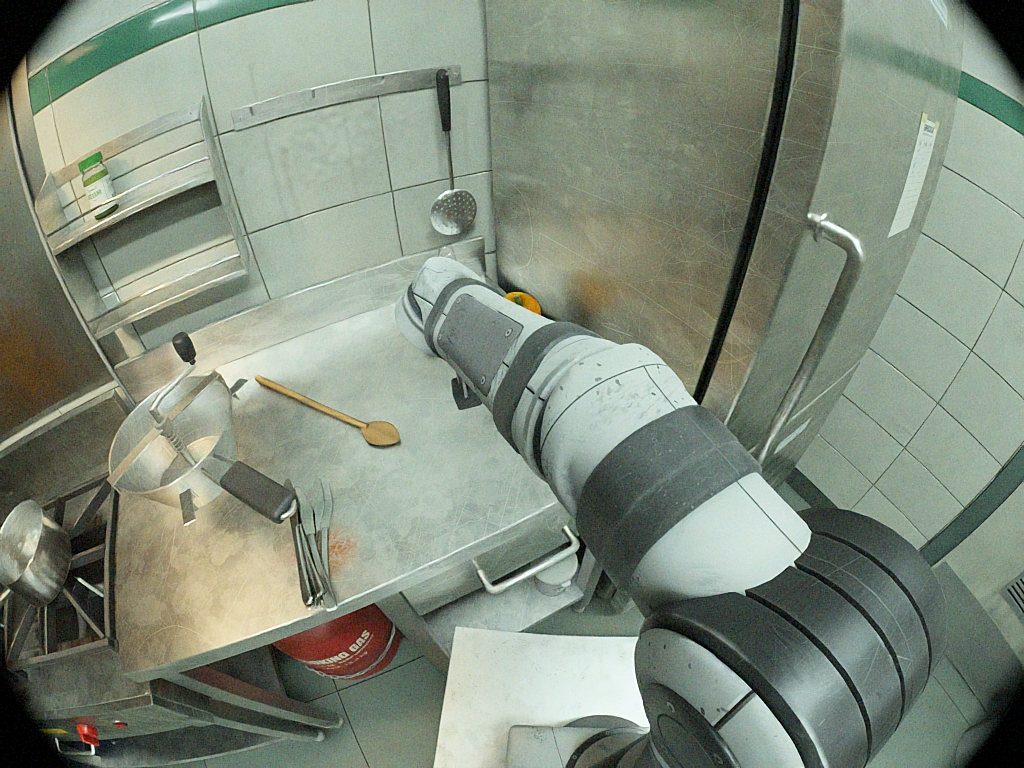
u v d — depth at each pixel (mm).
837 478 1311
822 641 59
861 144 315
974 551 798
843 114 272
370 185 780
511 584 588
